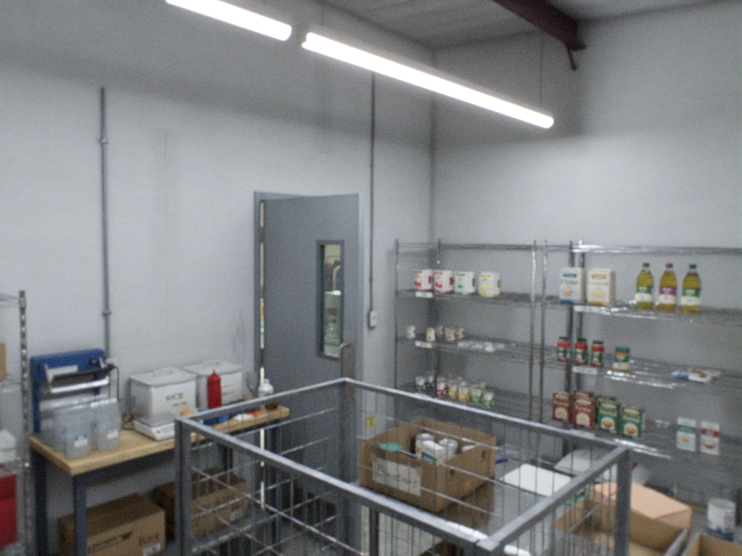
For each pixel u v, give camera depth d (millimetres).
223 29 3555
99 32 3019
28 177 2810
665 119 3872
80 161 2982
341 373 3227
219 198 3594
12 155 2755
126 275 3188
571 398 3875
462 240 4986
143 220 3244
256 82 3752
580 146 4265
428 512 2032
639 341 4040
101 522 2800
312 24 2372
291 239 3604
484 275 4232
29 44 2784
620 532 1458
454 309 5070
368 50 2621
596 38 4156
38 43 2813
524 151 4566
